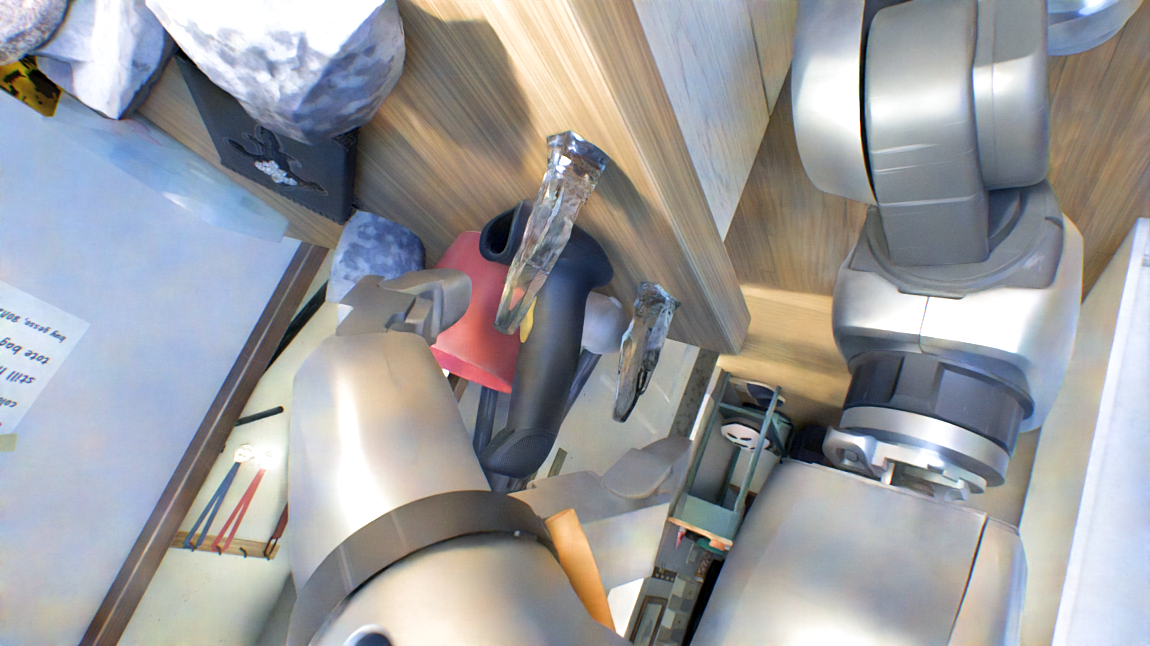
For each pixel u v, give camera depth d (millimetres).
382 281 240
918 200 317
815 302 2237
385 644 139
